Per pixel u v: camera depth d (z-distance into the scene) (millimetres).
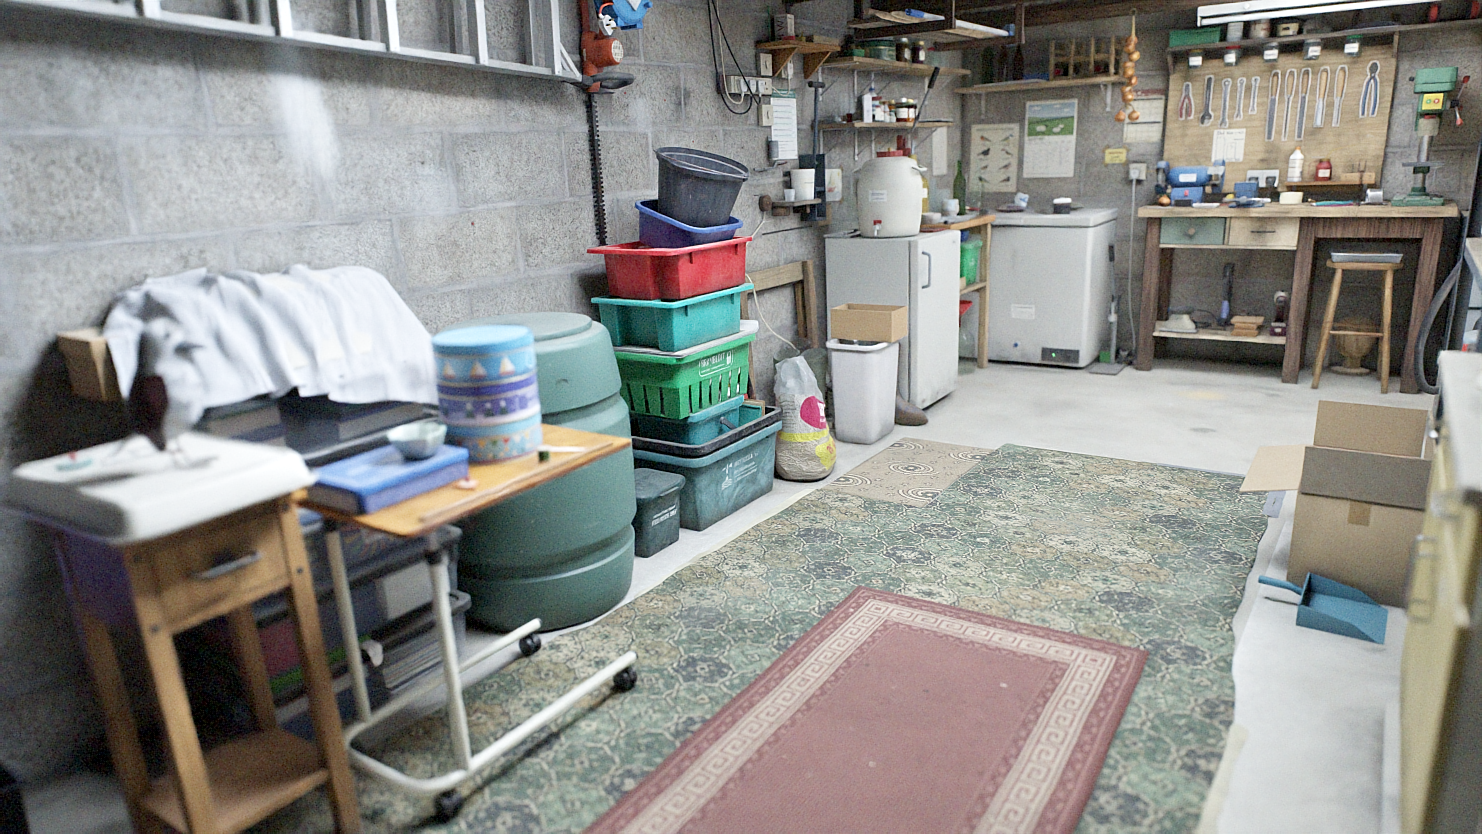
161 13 1927
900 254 4251
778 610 2625
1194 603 2560
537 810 1860
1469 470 1247
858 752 1985
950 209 5063
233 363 1900
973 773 1903
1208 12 4530
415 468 1799
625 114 3297
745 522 3279
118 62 1985
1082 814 1781
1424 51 4485
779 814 1810
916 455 3884
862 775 1912
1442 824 1316
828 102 4443
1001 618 2516
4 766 1755
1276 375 4914
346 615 1961
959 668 2285
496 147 2843
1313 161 4796
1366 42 4600
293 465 1587
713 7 3633
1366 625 2410
